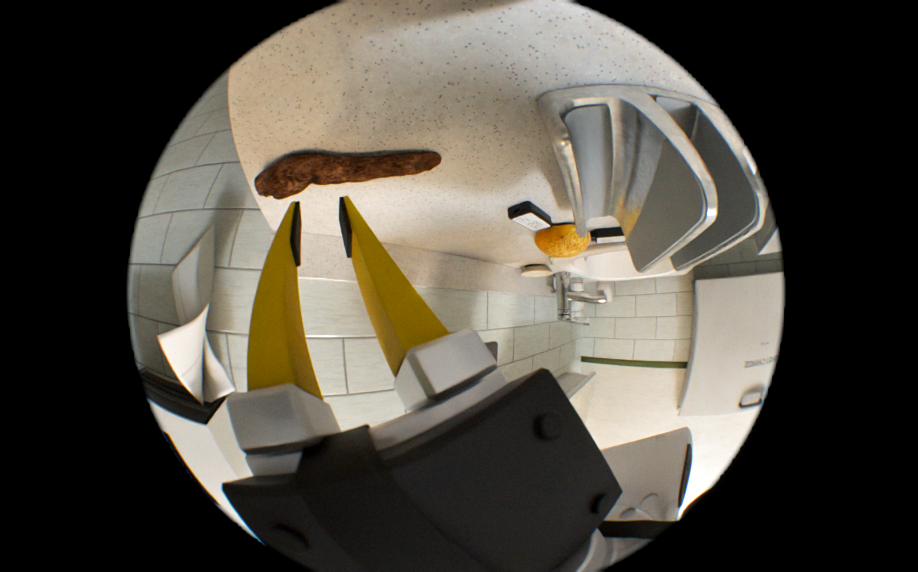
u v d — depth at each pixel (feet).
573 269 1.436
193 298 0.343
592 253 0.956
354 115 0.226
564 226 0.688
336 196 0.511
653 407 1.549
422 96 0.208
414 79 0.169
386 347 0.175
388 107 0.225
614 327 2.327
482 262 1.418
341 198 0.249
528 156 0.362
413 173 0.381
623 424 1.854
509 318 1.638
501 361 1.558
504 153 0.363
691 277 1.362
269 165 0.277
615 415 2.019
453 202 0.608
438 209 0.658
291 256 0.172
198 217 0.357
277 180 0.273
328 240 0.831
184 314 0.298
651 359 1.773
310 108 0.172
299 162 0.270
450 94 0.207
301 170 0.281
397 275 0.176
